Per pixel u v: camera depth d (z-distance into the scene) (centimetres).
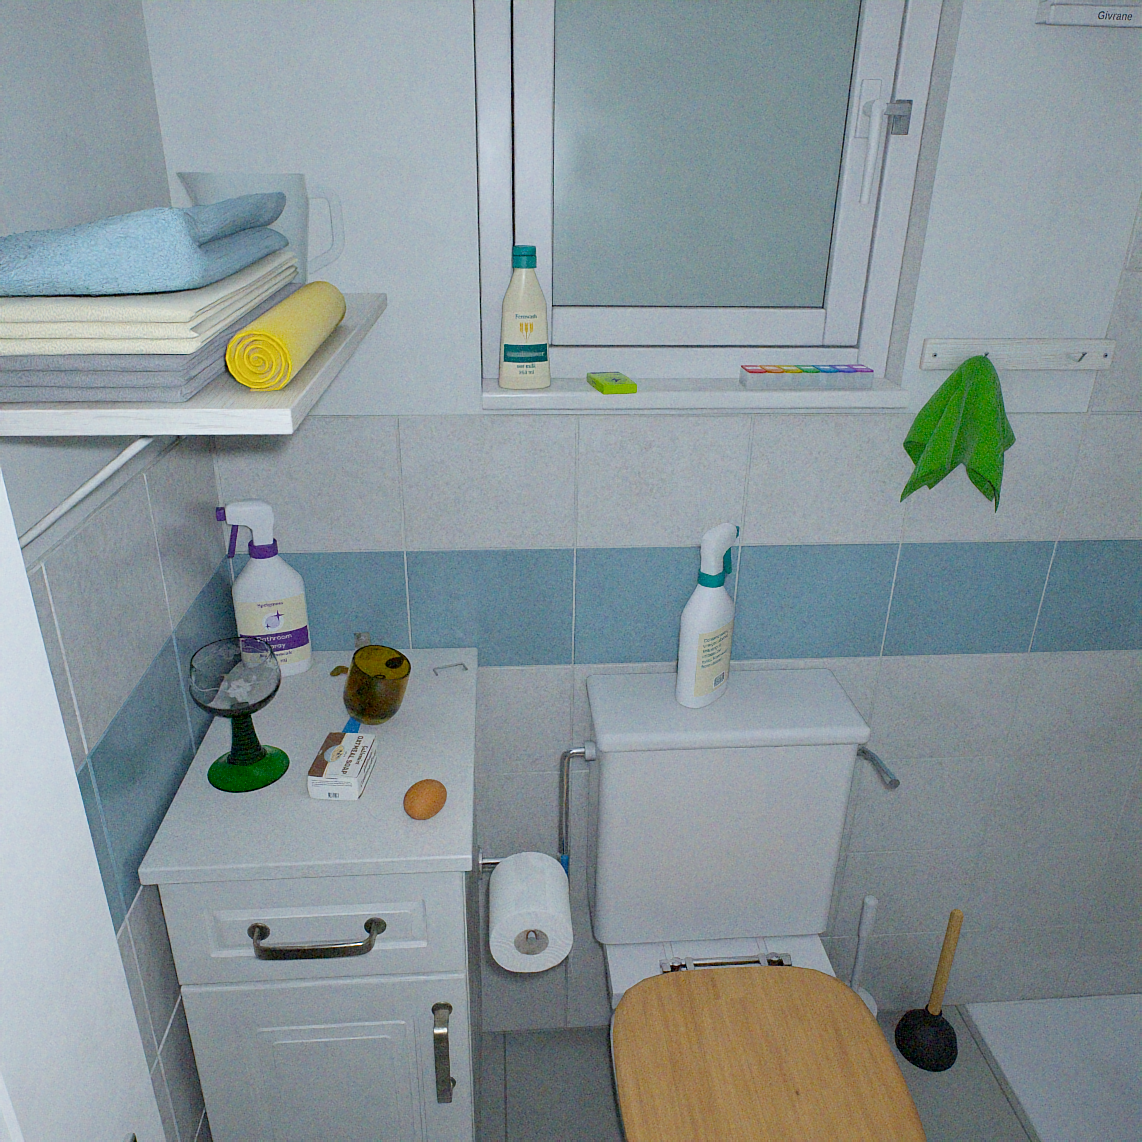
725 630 130.2
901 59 118.2
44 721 41.8
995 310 126.7
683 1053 120.5
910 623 145.3
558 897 109.5
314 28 106.8
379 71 109.1
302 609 128.8
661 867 136.6
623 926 140.7
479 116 116.8
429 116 111.5
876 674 148.9
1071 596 145.7
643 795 130.9
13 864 39.2
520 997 171.7
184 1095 110.2
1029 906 172.7
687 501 133.8
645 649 143.3
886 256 128.0
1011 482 136.8
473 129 112.4
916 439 127.9
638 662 144.5
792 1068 118.7
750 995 129.1
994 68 114.3
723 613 128.3
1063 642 149.1
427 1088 113.2
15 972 39.4
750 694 136.4
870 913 155.8
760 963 135.6
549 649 142.0
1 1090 38.5
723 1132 110.8
